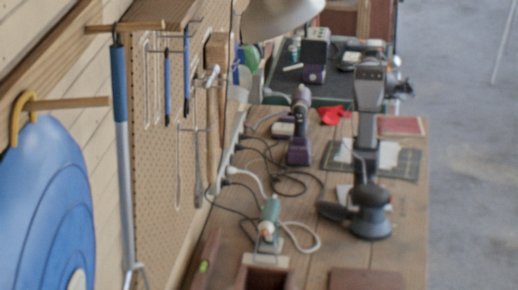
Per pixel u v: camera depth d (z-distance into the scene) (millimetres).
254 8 2549
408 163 3501
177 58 2524
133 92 2138
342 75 4156
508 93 6319
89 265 1704
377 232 3055
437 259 4655
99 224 2059
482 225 4918
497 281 4493
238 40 3410
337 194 3309
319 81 4066
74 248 1603
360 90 3072
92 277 1739
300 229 3126
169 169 2511
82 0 1881
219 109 2909
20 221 1449
